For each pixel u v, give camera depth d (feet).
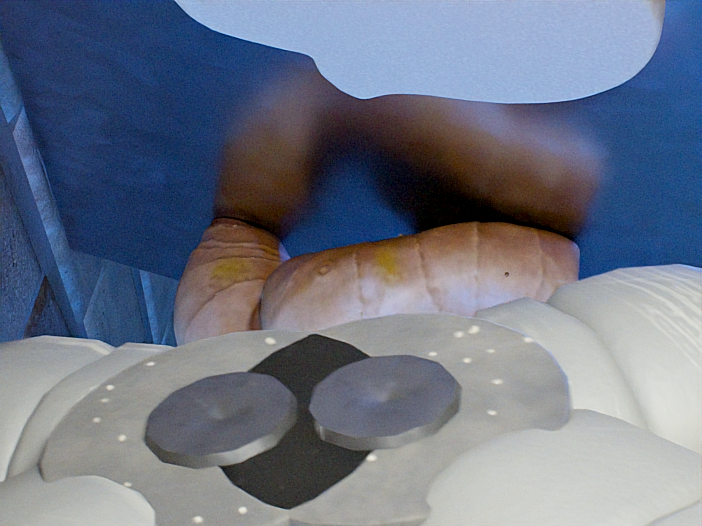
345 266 1.080
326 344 0.198
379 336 0.198
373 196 1.136
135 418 0.188
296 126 1.043
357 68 0.852
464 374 0.184
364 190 1.129
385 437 0.171
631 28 0.722
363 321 0.203
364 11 0.782
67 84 1.087
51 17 0.978
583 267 1.159
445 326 0.198
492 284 1.053
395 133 1.006
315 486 0.166
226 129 1.086
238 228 1.271
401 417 0.174
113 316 2.121
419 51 0.809
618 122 0.894
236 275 1.224
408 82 0.851
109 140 1.180
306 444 0.175
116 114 1.119
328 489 0.165
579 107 0.889
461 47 0.791
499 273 1.053
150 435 0.180
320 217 1.219
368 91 0.878
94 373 0.204
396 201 1.133
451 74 0.825
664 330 0.190
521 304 0.208
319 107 0.999
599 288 0.207
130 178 1.258
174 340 3.164
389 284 1.060
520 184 1.031
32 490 0.175
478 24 0.761
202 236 1.303
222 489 0.169
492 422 0.173
